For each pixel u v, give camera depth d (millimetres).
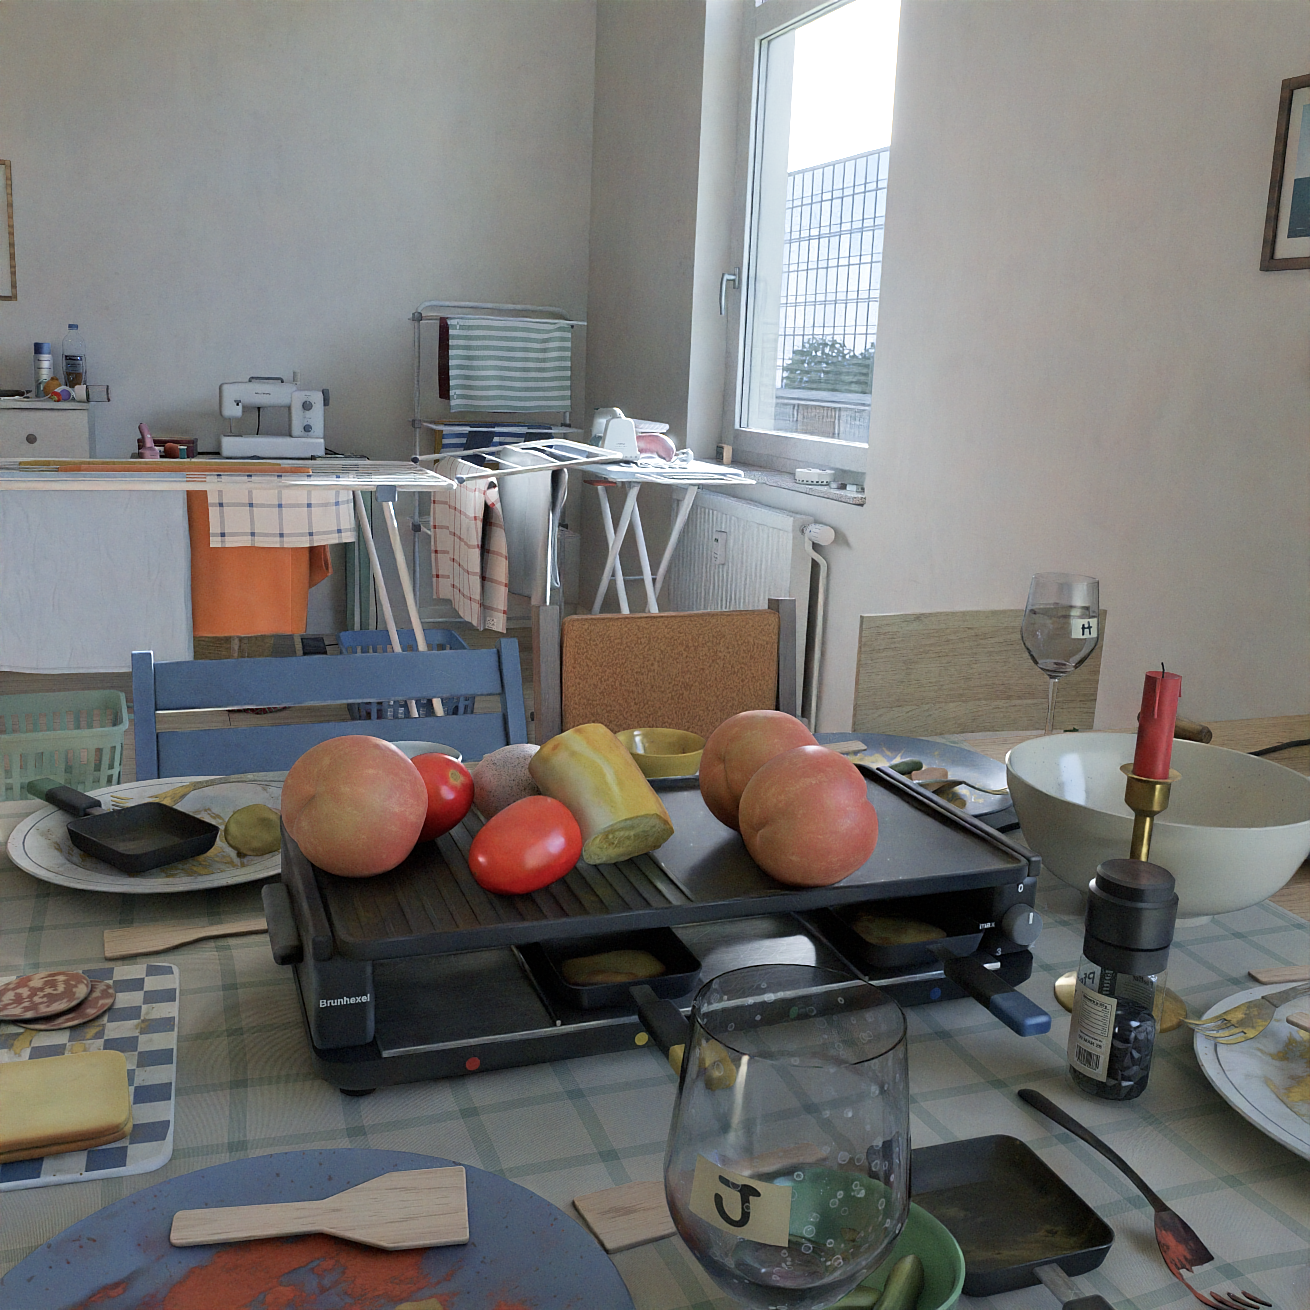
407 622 5519
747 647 1740
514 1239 573
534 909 733
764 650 1752
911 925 854
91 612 2545
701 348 4462
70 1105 648
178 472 2620
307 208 5028
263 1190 596
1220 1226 622
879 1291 536
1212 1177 663
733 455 4465
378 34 4977
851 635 3476
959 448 2968
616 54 5039
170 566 2576
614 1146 671
